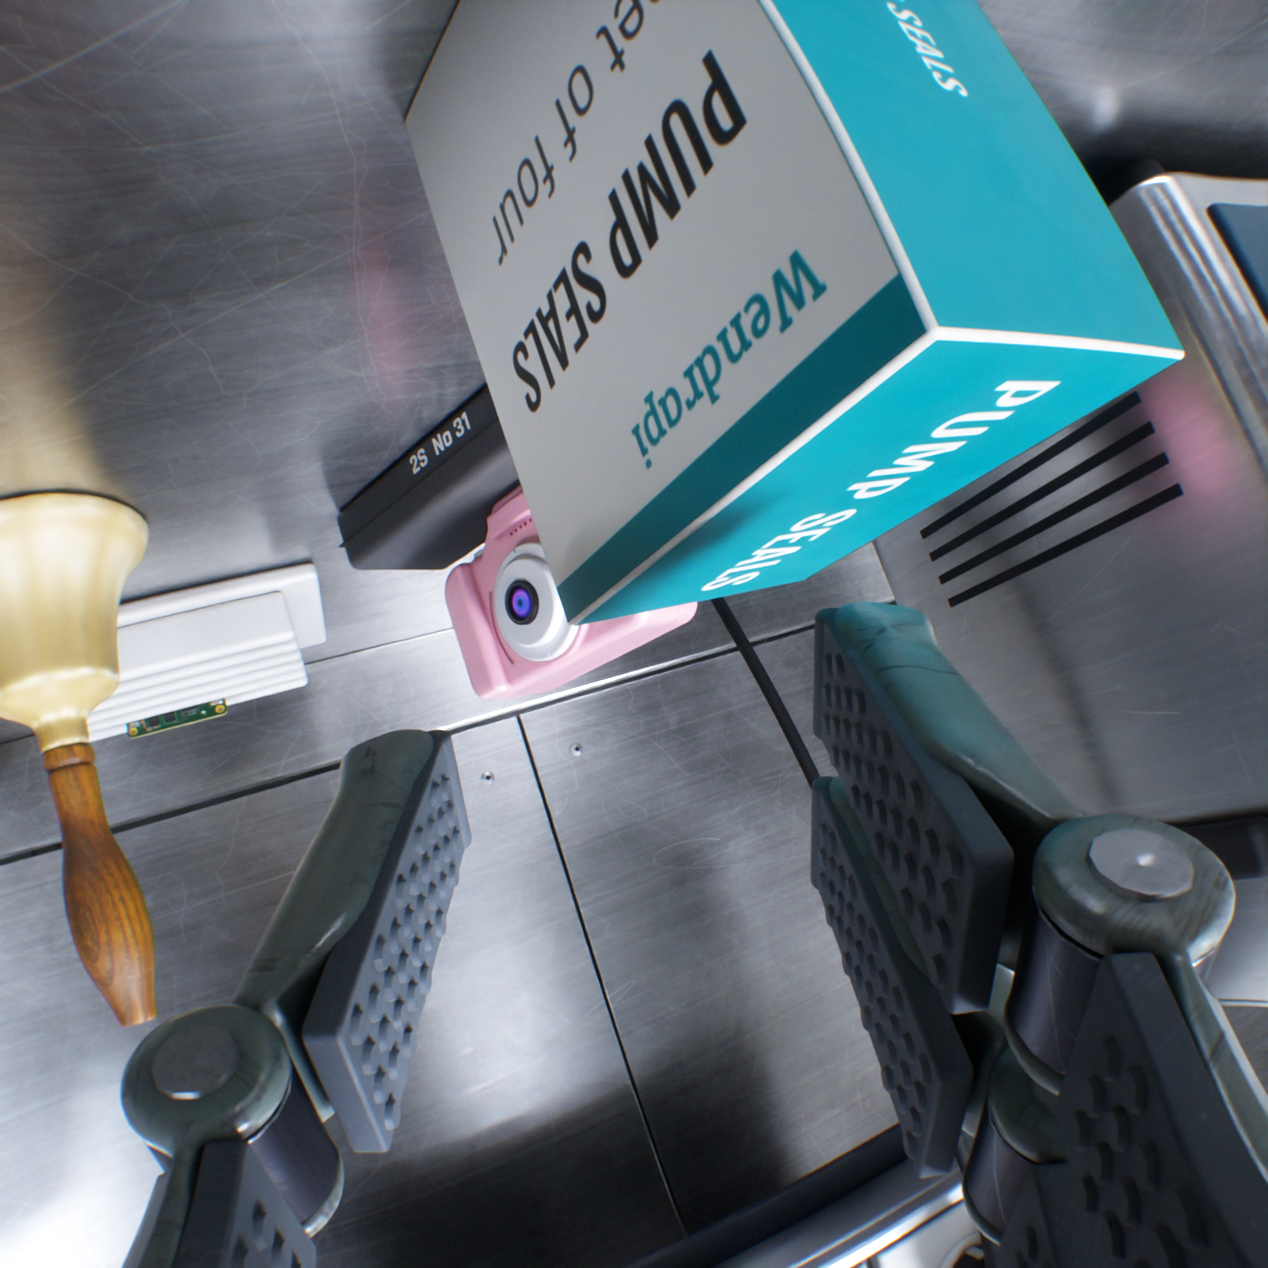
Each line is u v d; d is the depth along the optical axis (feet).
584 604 0.466
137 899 0.827
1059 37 0.636
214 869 1.597
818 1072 1.873
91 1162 1.381
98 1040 1.440
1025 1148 0.228
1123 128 0.795
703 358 0.349
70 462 0.764
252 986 0.245
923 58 0.335
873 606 0.341
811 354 0.303
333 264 0.656
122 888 0.813
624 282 0.383
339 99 0.501
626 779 1.906
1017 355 0.303
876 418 0.318
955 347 0.277
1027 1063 0.220
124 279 0.573
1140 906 0.190
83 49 0.409
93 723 1.282
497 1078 1.663
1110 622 0.992
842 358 0.292
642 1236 1.663
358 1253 1.486
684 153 0.335
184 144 0.482
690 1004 1.822
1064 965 0.200
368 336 0.763
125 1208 1.380
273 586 1.189
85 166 0.465
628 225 0.373
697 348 0.351
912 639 0.319
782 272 0.307
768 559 0.490
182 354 0.688
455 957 1.697
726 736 2.013
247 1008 0.235
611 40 0.356
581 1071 1.716
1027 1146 0.228
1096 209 0.375
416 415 0.926
